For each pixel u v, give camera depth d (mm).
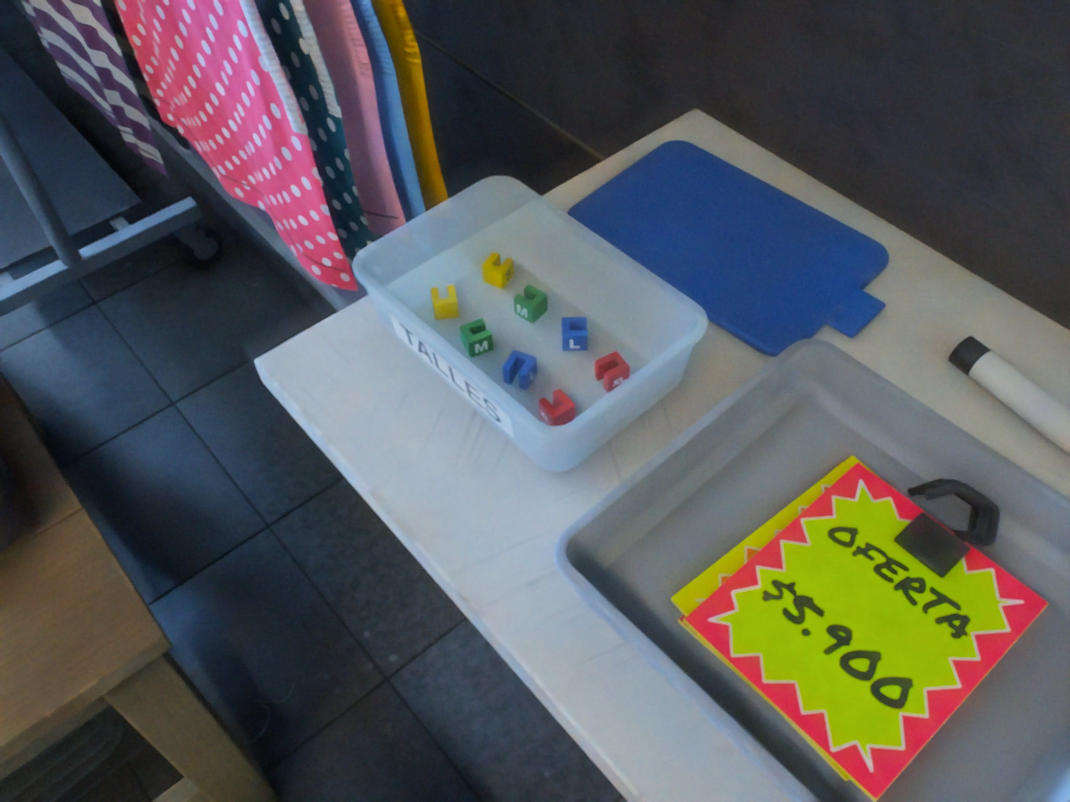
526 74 743
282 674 1217
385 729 1169
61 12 931
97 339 1596
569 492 431
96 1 797
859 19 483
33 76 2105
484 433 453
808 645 366
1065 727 354
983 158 470
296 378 478
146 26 677
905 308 496
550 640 386
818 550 391
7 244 1547
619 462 440
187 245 1650
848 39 494
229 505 1381
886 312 495
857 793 342
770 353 475
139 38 703
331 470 1414
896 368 471
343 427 458
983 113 457
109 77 906
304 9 510
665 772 352
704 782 350
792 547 392
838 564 387
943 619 370
